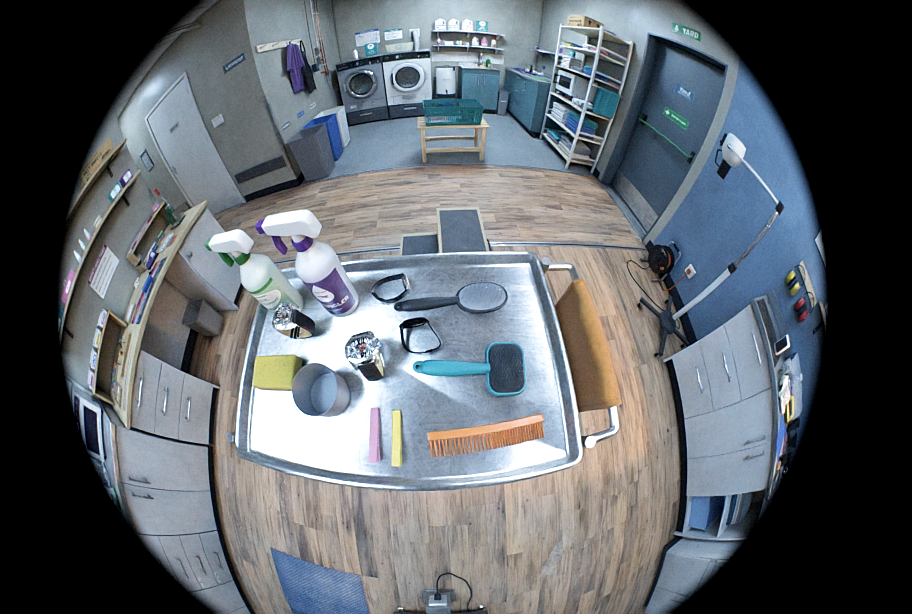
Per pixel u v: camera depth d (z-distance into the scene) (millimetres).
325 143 2019
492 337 414
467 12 1800
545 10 1479
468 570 649
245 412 319
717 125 450
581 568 549
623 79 1142
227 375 1147
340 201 1965
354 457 311
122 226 406
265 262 327
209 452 818
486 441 323
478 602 506
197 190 1743
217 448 876
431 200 1911
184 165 1348
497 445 322
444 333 419
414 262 477
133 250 518
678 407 951
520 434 329
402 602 506
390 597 524
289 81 1445
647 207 1686
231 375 1151
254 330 391
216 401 1043
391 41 2270
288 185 2168
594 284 1476
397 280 477
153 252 674
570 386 335
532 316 433
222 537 486
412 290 465
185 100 684
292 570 522
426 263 482
